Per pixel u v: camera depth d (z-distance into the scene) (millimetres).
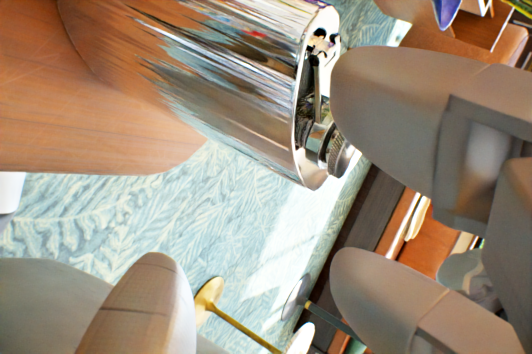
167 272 107
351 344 4563
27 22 223
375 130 104
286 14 171
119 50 223
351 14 2846
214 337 3223
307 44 170
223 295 3055
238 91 194
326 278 4672
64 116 260
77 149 276
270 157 214
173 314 99
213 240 2637
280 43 173
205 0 183
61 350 268
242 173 2583
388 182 4445
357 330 143
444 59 101
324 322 4620
